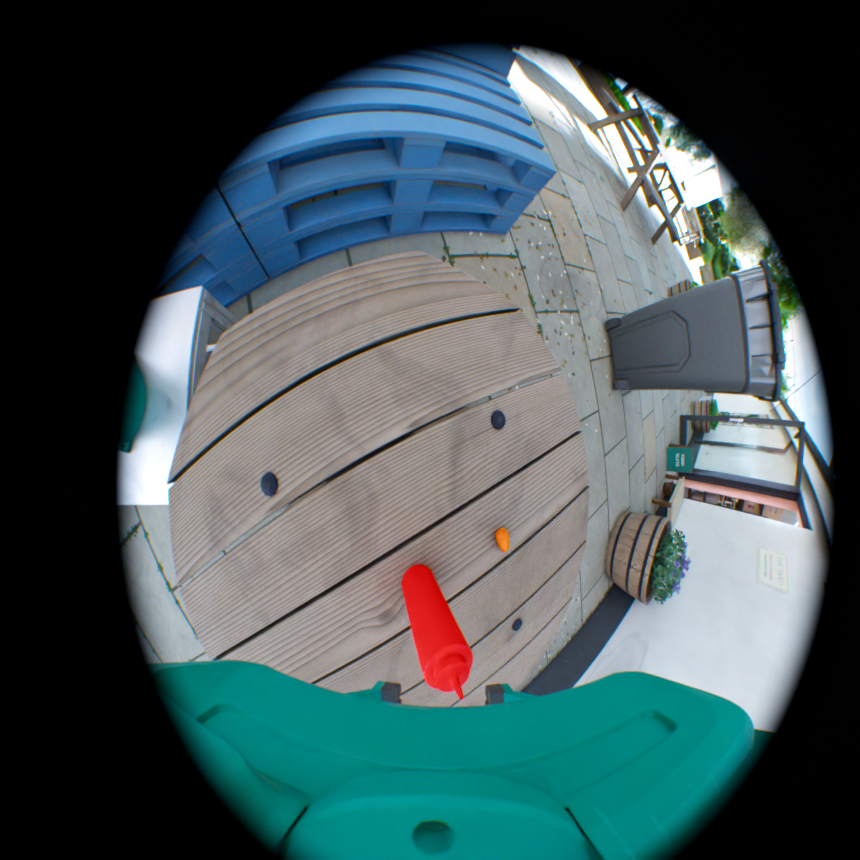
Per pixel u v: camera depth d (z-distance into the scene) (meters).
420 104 0.234
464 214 0.726
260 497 0.201
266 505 0.206
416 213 0.564
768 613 0.648
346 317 0.224
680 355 0.869
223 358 0.147
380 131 0.228
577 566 0.514
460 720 0.058
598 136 1.146
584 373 1.234
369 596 0.288
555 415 0.408
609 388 1.391
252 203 0.192
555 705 0.063
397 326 0.258
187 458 0.135
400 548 0.306
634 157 0.945
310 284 0.190
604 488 1.486
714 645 0.850
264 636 0.209
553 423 0.408
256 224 0.247
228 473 0.173
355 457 0.259
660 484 2.246
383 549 0.291
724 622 0.900
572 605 1.503
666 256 2.231
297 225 0.358
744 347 0.509
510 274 0.906
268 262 0.382
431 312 0.275
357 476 0.264
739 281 0.410
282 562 0.222
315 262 0.522
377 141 0.370
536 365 0.372
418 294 0.262
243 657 0.188
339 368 0.232
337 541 0.259
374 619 0.295
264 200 0.210
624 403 1.525
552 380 0.395
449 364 0.300
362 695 0.078
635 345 1.123
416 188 0.455
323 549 0.251
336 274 0.204
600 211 1.211
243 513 0.189
